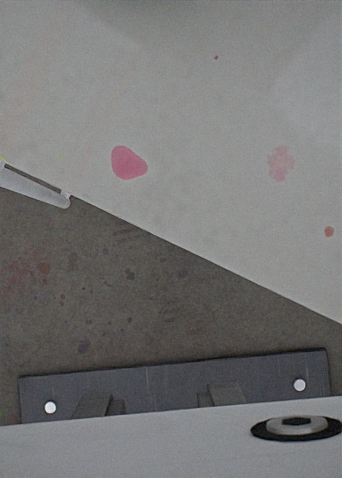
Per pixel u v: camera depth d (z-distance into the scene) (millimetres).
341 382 1199
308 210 301
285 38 302
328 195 301
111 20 301
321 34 302
